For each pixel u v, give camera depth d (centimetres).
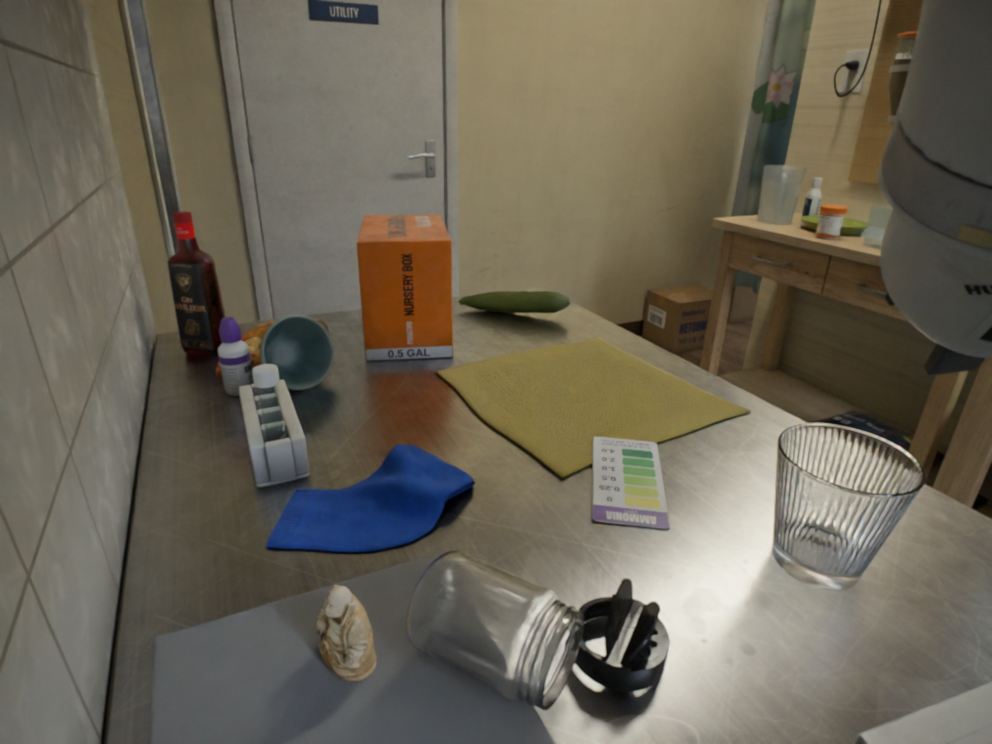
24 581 23.0
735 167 323.4
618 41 263.8
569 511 45.8
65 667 25.4
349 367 70.7
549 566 40.2
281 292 240.8
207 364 70.7
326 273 246.1
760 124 309.1
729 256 206.5
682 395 64.6
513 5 237.4
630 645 31.5
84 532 32.1
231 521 43.9
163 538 41.9
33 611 23.3
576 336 81.9
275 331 64.5
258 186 221.8
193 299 69.6
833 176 210.1
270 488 47.8
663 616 36.3
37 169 35.3
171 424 57.1
